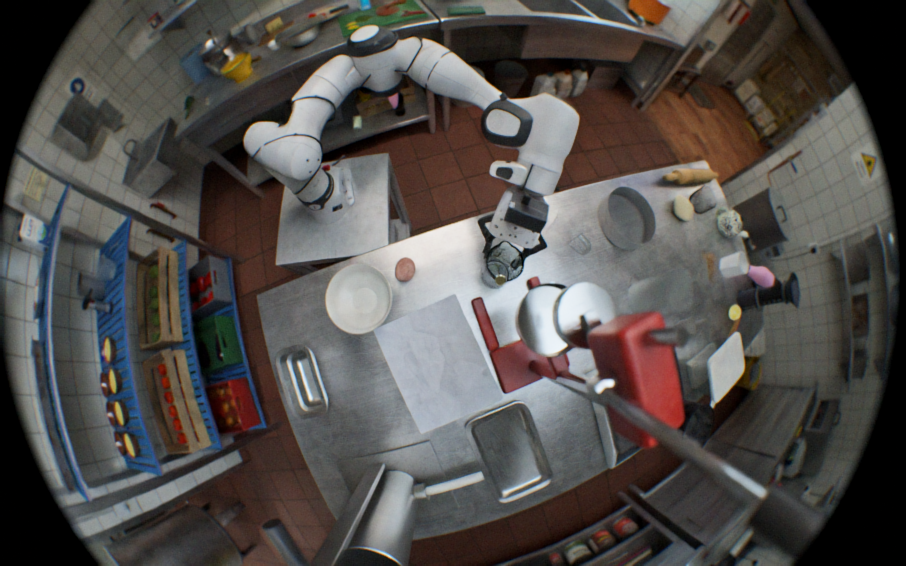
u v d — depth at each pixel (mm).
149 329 835
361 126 1539
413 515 400
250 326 1477
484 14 879
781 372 931
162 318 783
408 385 583
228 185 1691
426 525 506
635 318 206
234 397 1068
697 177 662
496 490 514
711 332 603
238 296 1515
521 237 515
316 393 574
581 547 948
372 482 439
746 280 640
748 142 1998
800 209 656
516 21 932
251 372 1417
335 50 855
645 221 661
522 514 1253
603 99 1889
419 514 504
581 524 1213
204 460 662
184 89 918
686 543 513
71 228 350
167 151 897
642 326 190
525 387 584
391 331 607
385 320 613
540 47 1155
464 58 1753
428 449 542
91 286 443
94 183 491
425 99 1587
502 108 399
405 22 864
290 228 826
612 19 1155
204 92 824
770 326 1087
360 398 576
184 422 697
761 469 533
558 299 295
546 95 362
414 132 1756
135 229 863
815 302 609
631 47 1141
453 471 542
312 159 494
